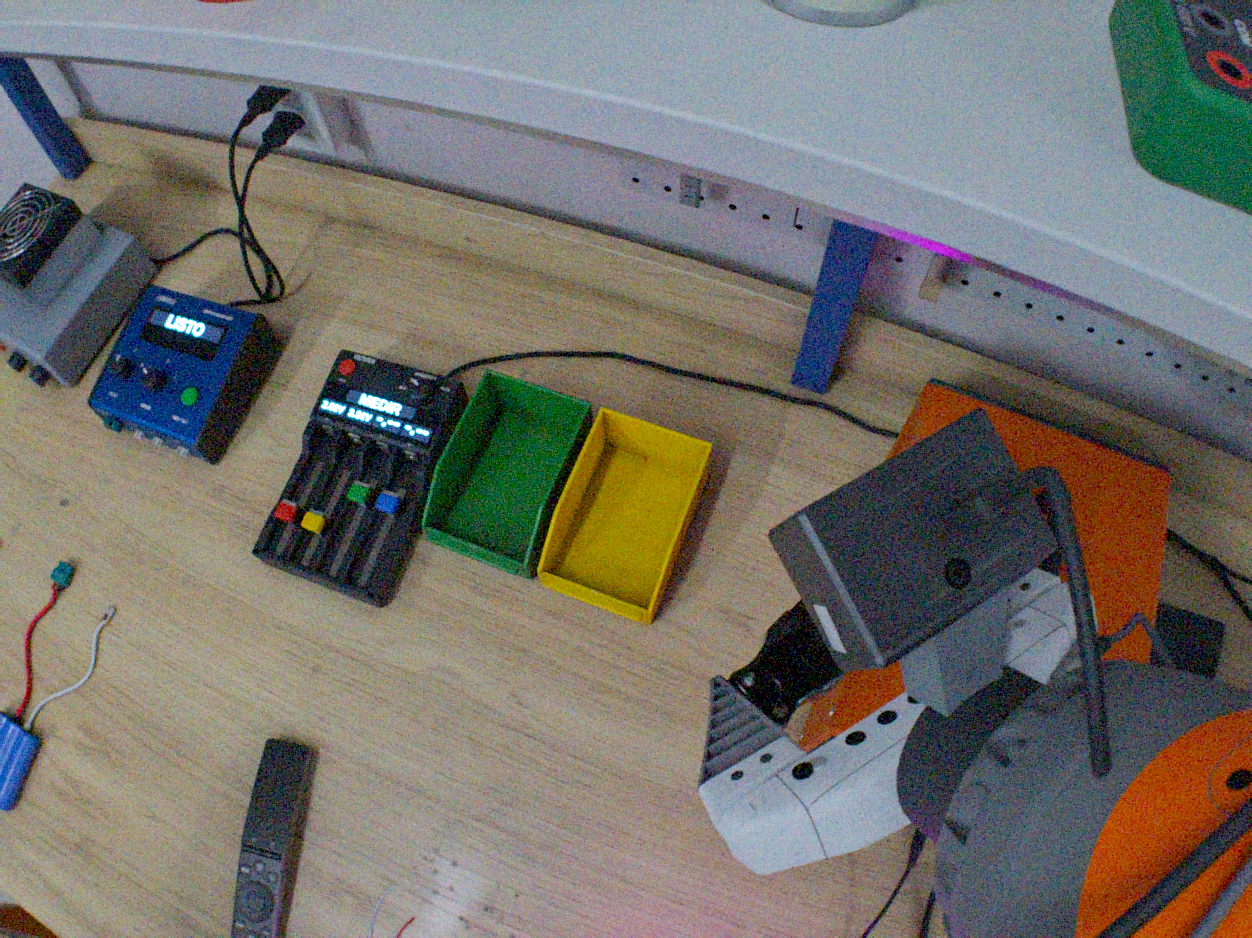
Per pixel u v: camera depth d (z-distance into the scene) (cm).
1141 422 61.4
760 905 53.7
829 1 22.9
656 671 60.8
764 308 68.0
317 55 24.6
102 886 53.9
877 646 21.0
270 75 26.2
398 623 62.7
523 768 58.1
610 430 65.6
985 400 54.3
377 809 57.0
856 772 25.1
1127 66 21.9
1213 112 18.2
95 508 67.3
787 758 27.5
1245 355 20.4
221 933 52.9
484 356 72.2
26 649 61.5
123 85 77.0
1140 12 20.9
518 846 55.8
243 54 25.6
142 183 83.8
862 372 70.2
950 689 23.1
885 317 68.7
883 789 24.8
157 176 84.1
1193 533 63.6
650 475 66.8
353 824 56.5
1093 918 14.1
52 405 72.0
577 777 57.8
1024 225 20.5
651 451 66.1
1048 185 21.0
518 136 66.2
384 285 75.8
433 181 75.4
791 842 25.2
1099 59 23.5
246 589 64.0
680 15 24.0
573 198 70.8
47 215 67.8
